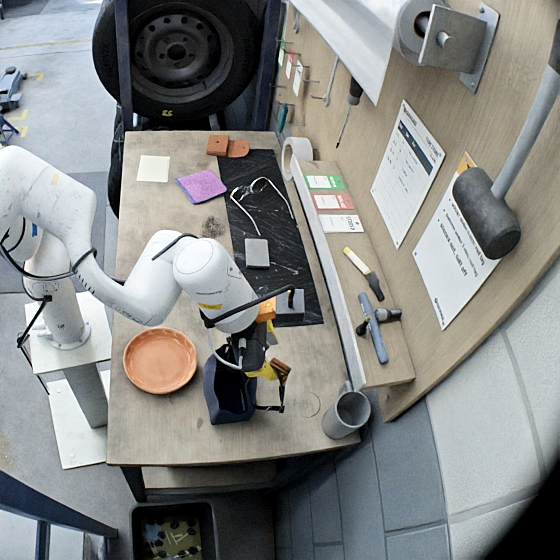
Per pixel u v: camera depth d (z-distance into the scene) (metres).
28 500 0.417
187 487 1.251
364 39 0.516
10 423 1.613
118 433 0.804
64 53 4.007
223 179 1.320
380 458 0.656
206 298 0.538
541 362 0.299
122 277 1.081
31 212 0.582
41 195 0.573
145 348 0.933
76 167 2.744
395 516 0.543
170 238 0.594
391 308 0.652
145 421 0.822
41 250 0.883
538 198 0.311
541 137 0.297
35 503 0.441
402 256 0.637
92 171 2.710
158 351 0.925
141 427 0.813
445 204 0.503
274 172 1.340
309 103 1.077
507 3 0.306
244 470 1.274
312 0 0.689
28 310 1.147
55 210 0.573
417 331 0.573
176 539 1.157
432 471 0.476
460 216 0.466
